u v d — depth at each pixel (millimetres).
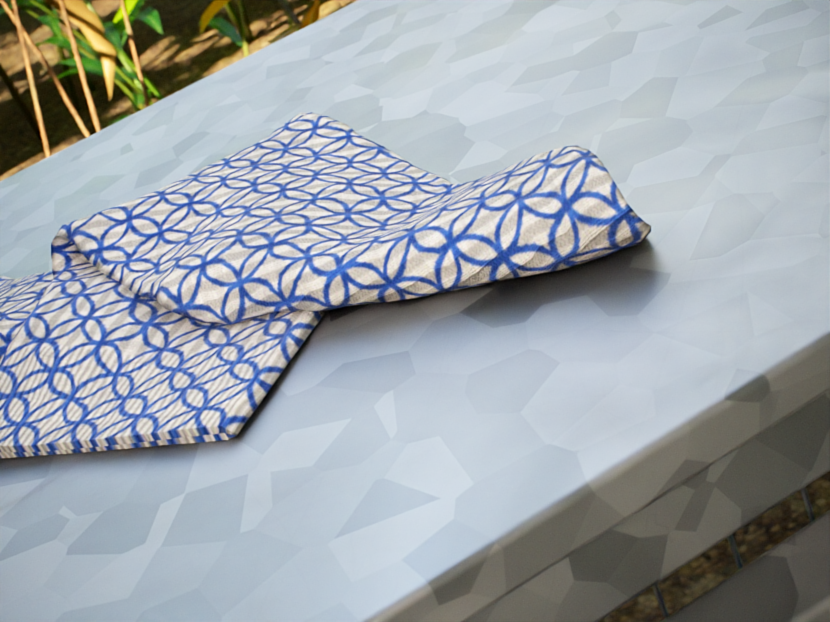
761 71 381
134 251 387
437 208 351
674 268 306
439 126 437
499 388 290
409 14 559
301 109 504
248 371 329
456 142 420
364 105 482
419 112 455
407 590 244
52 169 557
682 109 379
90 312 372
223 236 363
